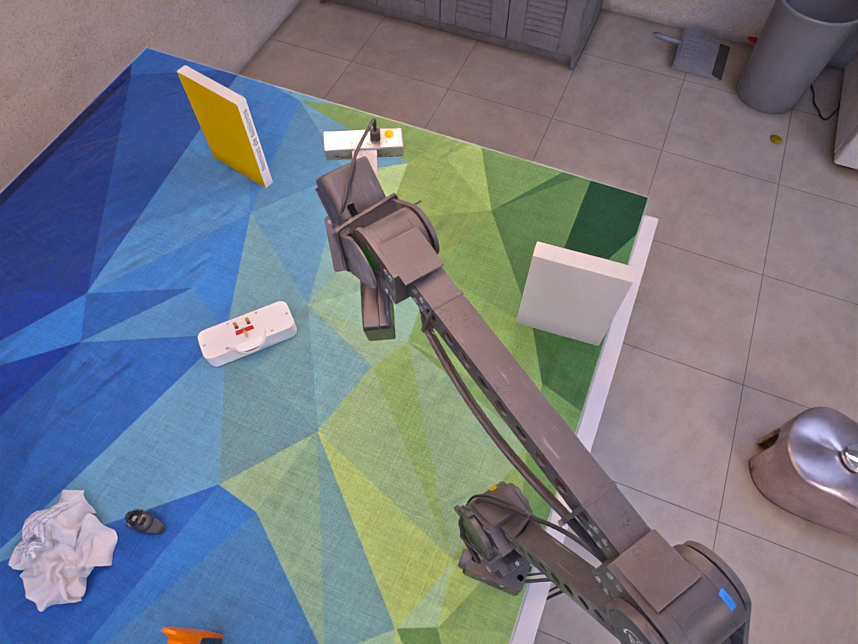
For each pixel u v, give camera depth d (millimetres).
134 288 1172
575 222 1264
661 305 2005
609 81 2542
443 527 961
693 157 2335
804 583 1590
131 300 1159
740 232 2159
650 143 2368
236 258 1210
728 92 2519
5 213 1259
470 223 1259
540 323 1118
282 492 985
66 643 874
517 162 1345
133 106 1419
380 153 695
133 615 893
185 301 1159
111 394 1064
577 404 1066
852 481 1502
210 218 1258
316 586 916
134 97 1434
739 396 1849
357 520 965
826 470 1513
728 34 2665
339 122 1400
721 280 2057
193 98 1186
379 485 992
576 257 951
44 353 1102
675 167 2308
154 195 1287
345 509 973
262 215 1264
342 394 1070
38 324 1131
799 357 1917
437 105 2458
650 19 2742
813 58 2208
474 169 1333
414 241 559
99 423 1038
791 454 1543
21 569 913
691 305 2007
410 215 575
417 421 1047
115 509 967
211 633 840
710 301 2015
